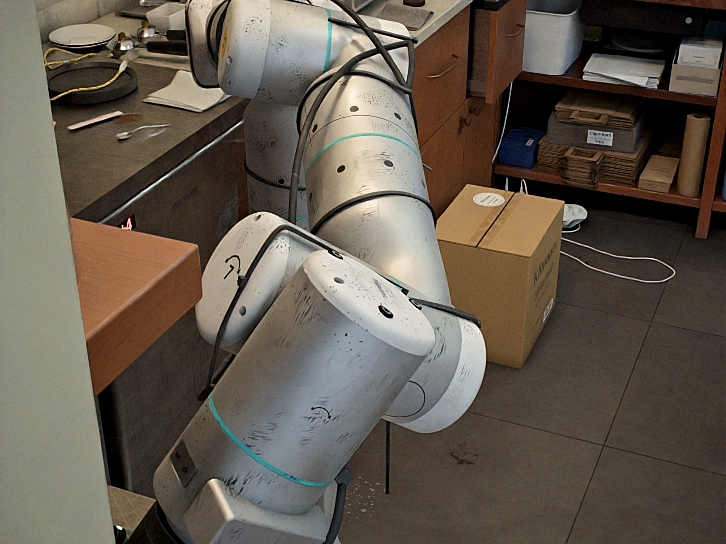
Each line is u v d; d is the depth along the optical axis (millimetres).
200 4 1424
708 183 3459
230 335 742
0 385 156
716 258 3438
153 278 424
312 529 706
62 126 2009
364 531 2387
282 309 684
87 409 177
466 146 3205
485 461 2589
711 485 2514
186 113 2063
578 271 3369
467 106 3137
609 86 3450
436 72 2827
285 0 1168
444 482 2525
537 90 4156
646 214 3703
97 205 1750
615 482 2524
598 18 3367
